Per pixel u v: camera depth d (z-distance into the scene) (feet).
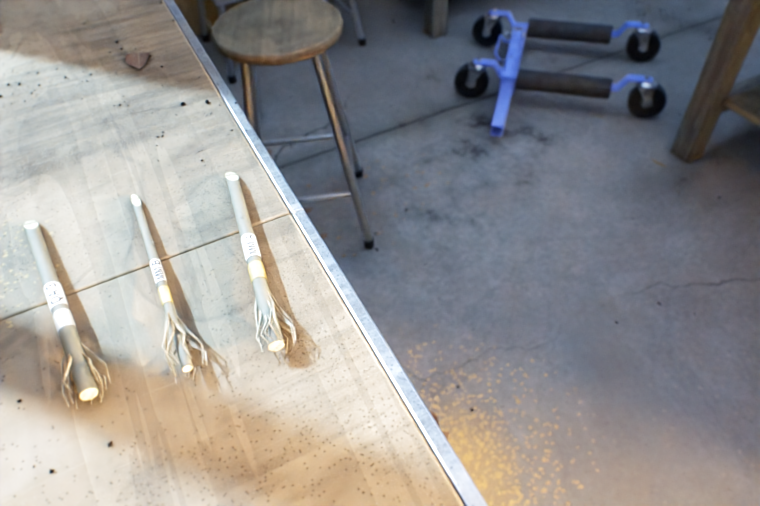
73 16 2.558
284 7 4.482
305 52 4.041
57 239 1.606
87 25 2.494
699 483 3.853
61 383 1.294
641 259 5.209
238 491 1.119
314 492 1.113
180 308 1.428
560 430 4.135
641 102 6.534
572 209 5.678
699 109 5.722
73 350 1.279
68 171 1.811
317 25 4.260
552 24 7.465
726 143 6.309
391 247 5.405
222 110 2.016
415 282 5.108
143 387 1.281
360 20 8.556
